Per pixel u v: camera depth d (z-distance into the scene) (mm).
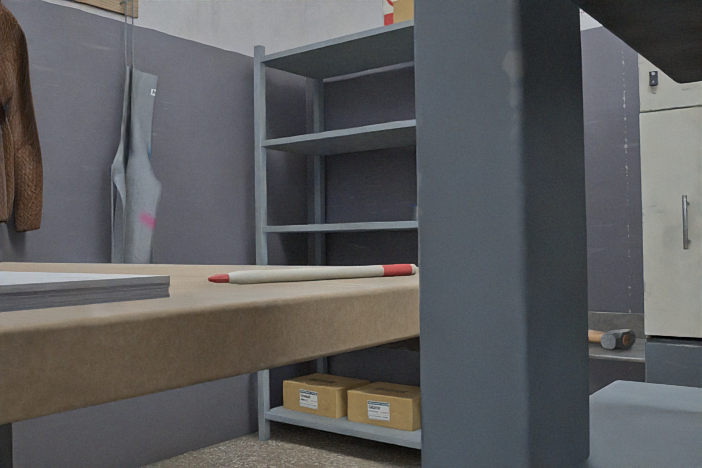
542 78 229
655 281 1791
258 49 2927
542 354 223
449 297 229
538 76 226
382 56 2867
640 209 2405
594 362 2499
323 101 3293
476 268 223
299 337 309
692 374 1732
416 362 2964
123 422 2507
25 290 258
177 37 2749
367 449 2755
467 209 226
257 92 2928
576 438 246
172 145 2719
